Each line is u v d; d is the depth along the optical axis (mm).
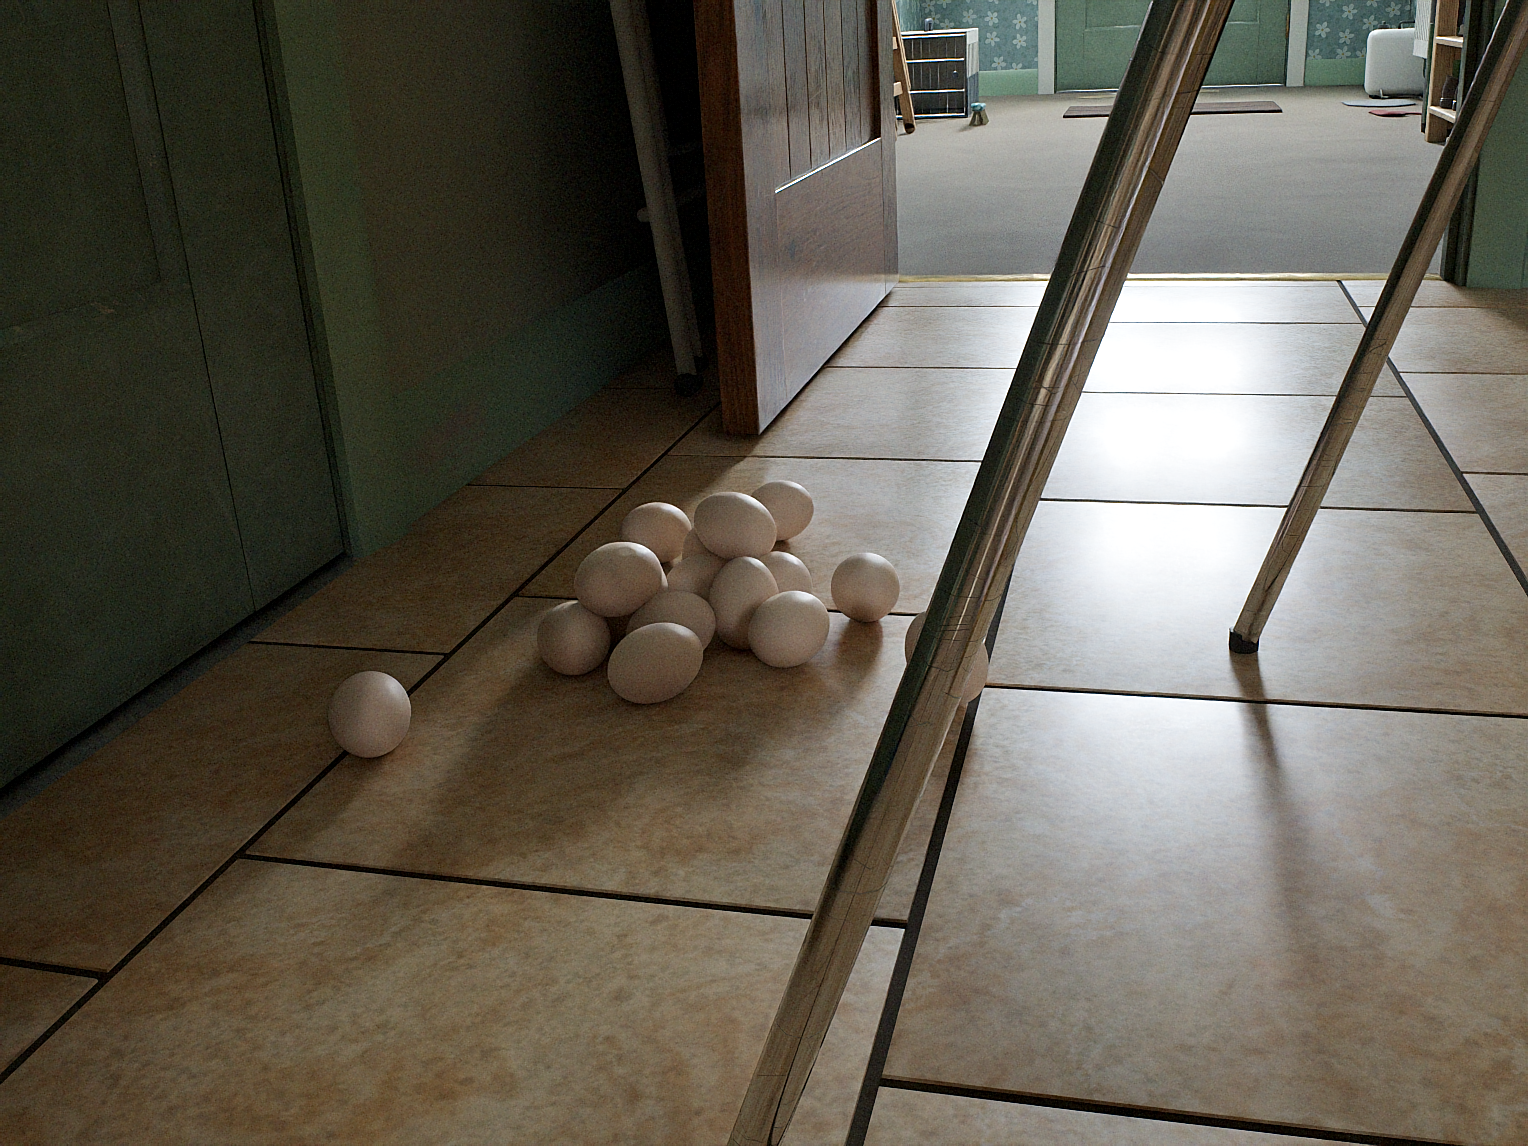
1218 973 562
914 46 5208
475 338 1248
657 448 1295
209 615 904
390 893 647
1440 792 677
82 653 794
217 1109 519
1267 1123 487
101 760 783
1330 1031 526
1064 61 5794
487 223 1261
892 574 885
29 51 749
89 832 710
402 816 710
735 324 1249
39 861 687
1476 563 939
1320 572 939
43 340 757
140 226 842
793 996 410
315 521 1017
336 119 988
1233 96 5205
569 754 762
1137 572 957
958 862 646
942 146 3889
